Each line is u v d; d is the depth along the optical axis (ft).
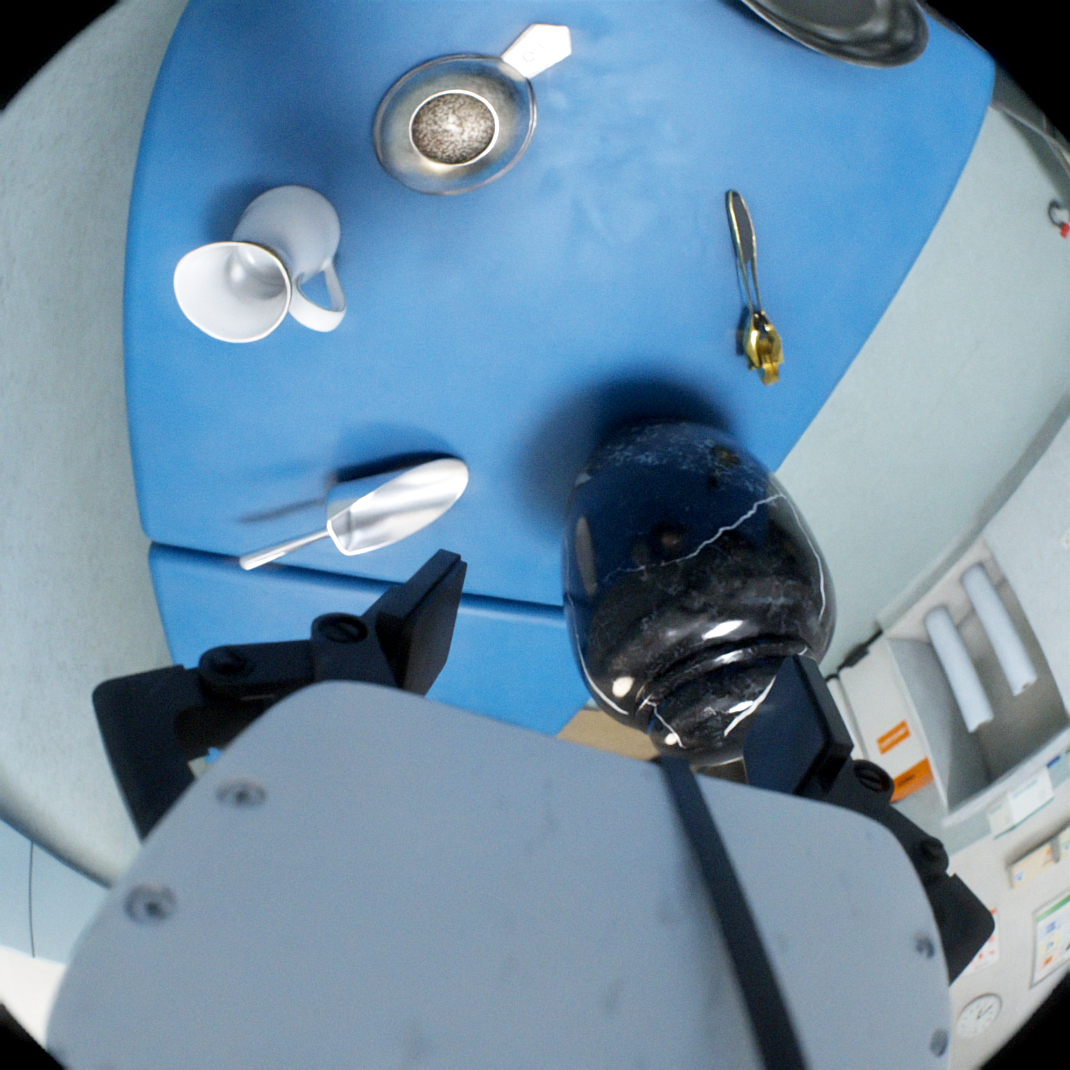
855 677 6.962
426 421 1.503
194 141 0.830
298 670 0.313
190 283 0.810
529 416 1.526
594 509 1.261
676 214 1.120
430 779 0.202
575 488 1.421
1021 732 4.838
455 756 0.219
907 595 6.014
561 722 2.923
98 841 1.918
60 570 1.630
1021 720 4.889
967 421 4.113
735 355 1.420
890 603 6.267
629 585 1.092
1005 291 3.028
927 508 4.984
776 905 0.165
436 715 0.247
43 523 1.444
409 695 0.257
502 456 1.619
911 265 1.190
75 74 0.541
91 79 0.653
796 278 1.243
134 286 1.059
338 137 0.914
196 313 0.846
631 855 0.182
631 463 1.259
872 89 0.793
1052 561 3.850
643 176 1.049
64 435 1.498
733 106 0.903
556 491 1.737
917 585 5.880
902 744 5.912
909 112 0.815
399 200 1.051
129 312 1.111
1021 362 3.559
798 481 4.557
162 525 1.651
